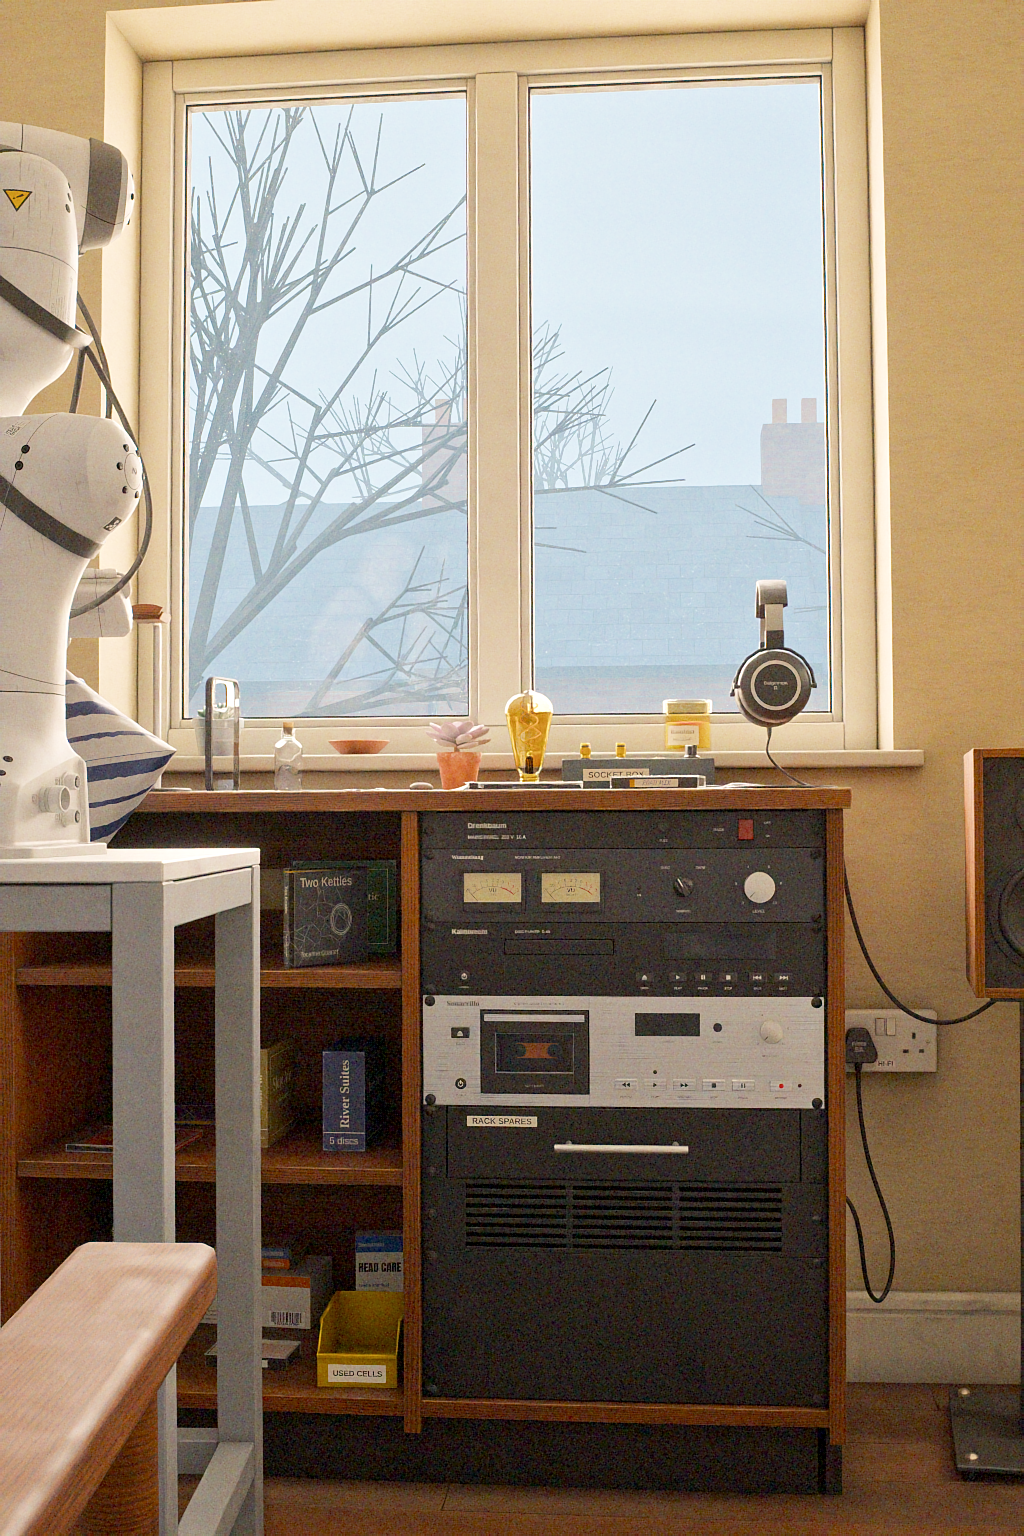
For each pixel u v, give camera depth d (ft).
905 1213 7.969
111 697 8.626
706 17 8.665
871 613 8.650
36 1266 7.006
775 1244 6.525
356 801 6.667
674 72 8.886
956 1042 7.969
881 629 8.457
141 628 9.033
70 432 4.658
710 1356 6.537
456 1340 6.637
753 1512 6.434
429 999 6.675
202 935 8.207
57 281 4.828
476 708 8.892
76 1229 7.485
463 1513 6.445
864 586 8.658
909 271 8.096
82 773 4.846
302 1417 6.808
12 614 4.683
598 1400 6.595
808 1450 6.604
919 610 8.045
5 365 4.786
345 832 8.151
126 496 4.739
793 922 6.620
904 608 8.053
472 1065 6.663
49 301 4.802
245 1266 5.377
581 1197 7.994
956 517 8.040
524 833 6.669
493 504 8.862
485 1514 6.435
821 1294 6.501
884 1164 7.986
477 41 8.938
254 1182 5.388
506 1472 6.720
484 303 8.898
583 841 6.645
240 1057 5.397
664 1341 6.556
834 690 8.710
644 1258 6.574
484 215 8.912
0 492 4.651
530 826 6.667
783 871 6.564
